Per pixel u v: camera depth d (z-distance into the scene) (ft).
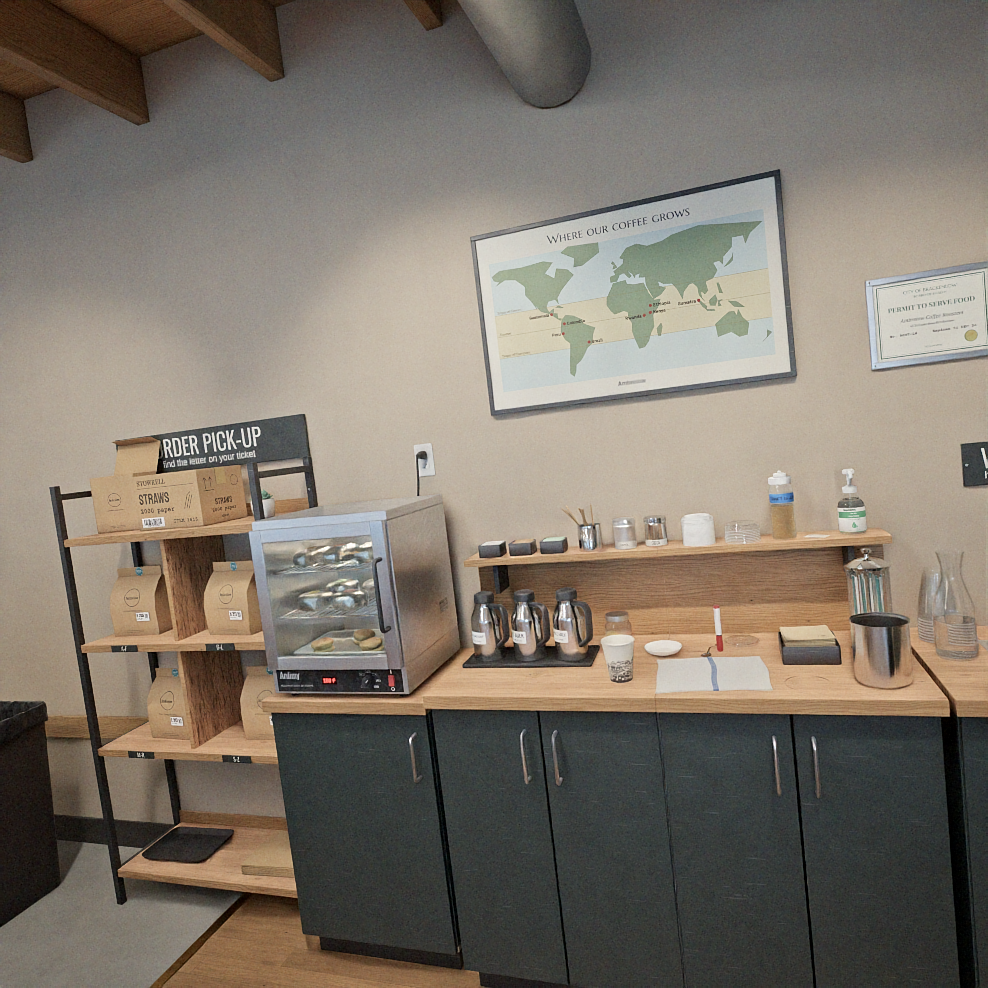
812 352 6.664
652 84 6.856
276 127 8.185
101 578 9.774
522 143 7.312
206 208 8.601
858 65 6.300
